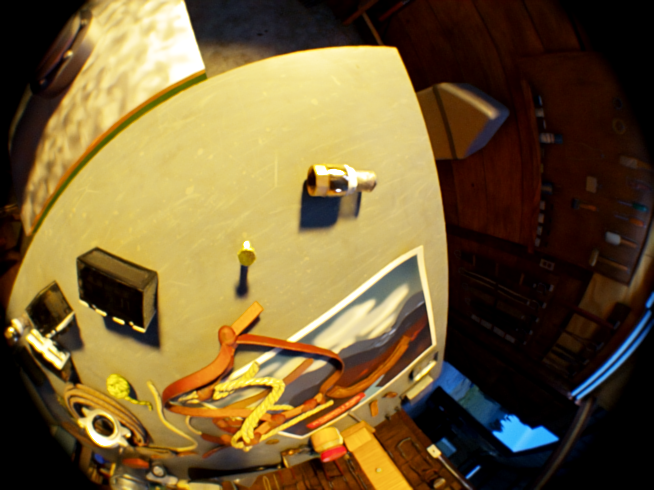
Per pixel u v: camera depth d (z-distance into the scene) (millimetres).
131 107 167
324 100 183
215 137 153
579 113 251
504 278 1170
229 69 769
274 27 757
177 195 152
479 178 1075
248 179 178
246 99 153
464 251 1515
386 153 230
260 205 189
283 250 211
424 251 307
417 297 326
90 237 112
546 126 464
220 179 167
